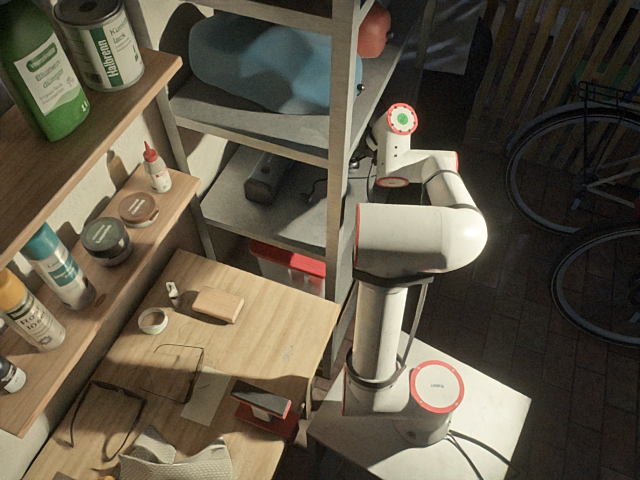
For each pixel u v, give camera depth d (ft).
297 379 4.092
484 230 2.913
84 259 3.349
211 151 4.947
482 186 9.049
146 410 3.957
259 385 4.065
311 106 3.605
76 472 3.709
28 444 3.692
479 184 9.078
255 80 3.586
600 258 8.180
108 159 3.507
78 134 2.511
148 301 4.498
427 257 2.797
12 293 2.531
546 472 6.384
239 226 4.799
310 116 3.826
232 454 3.772
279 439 3.831
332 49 2.847
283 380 4.088
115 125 2.547
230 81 3.674
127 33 2.558
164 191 3.643
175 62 2.839
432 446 4.039
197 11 3.961
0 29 2.025
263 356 4.203
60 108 2.387
